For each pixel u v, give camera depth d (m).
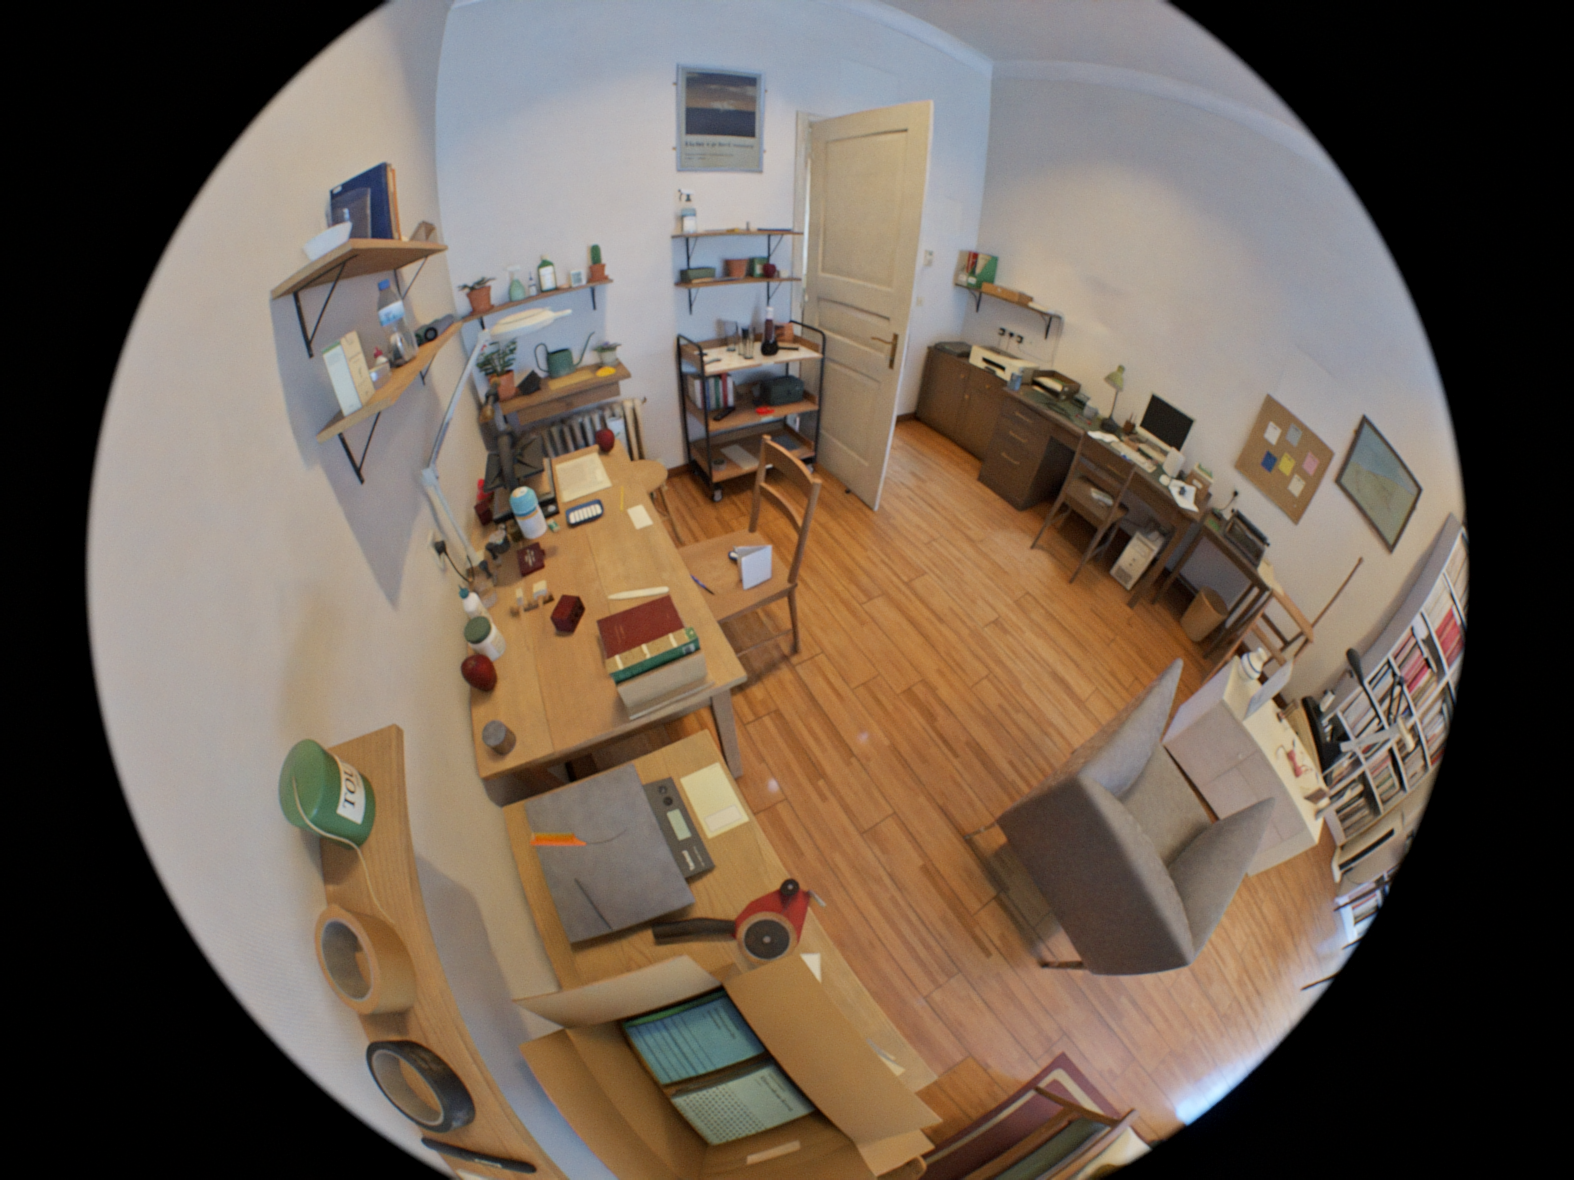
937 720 1.583
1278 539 1.284
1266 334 0.934
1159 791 0.820
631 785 0.712
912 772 1.430
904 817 1.306
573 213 1.400
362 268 0.411
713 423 2.238
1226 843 0.513
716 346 2.264
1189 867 0.551
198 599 0.115
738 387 2.525
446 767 0.565
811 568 2.188
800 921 0.574
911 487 2.758
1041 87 1.115
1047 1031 0.600
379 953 0.120
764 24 0.867
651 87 1.039
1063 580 2.162
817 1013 0.310
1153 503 1.691
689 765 0.791
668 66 0.965
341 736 0.316
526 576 1.041
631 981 0.306
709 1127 0.218
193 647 0.097
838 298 2.051
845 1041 0.276
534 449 1.258
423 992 0.129
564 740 0.730
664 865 0.608
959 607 2.013
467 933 0.342
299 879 0.127
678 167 1.446
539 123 0.951
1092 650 1.801
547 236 1.419
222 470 0.159
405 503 0.735
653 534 1.169
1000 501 2.701
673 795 0.723
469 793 0.602
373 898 0.174
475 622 0.816
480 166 0.967
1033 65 0.974
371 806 0.235
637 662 0.725
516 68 0.629
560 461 1.474
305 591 0.324
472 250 1.255
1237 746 0.939
